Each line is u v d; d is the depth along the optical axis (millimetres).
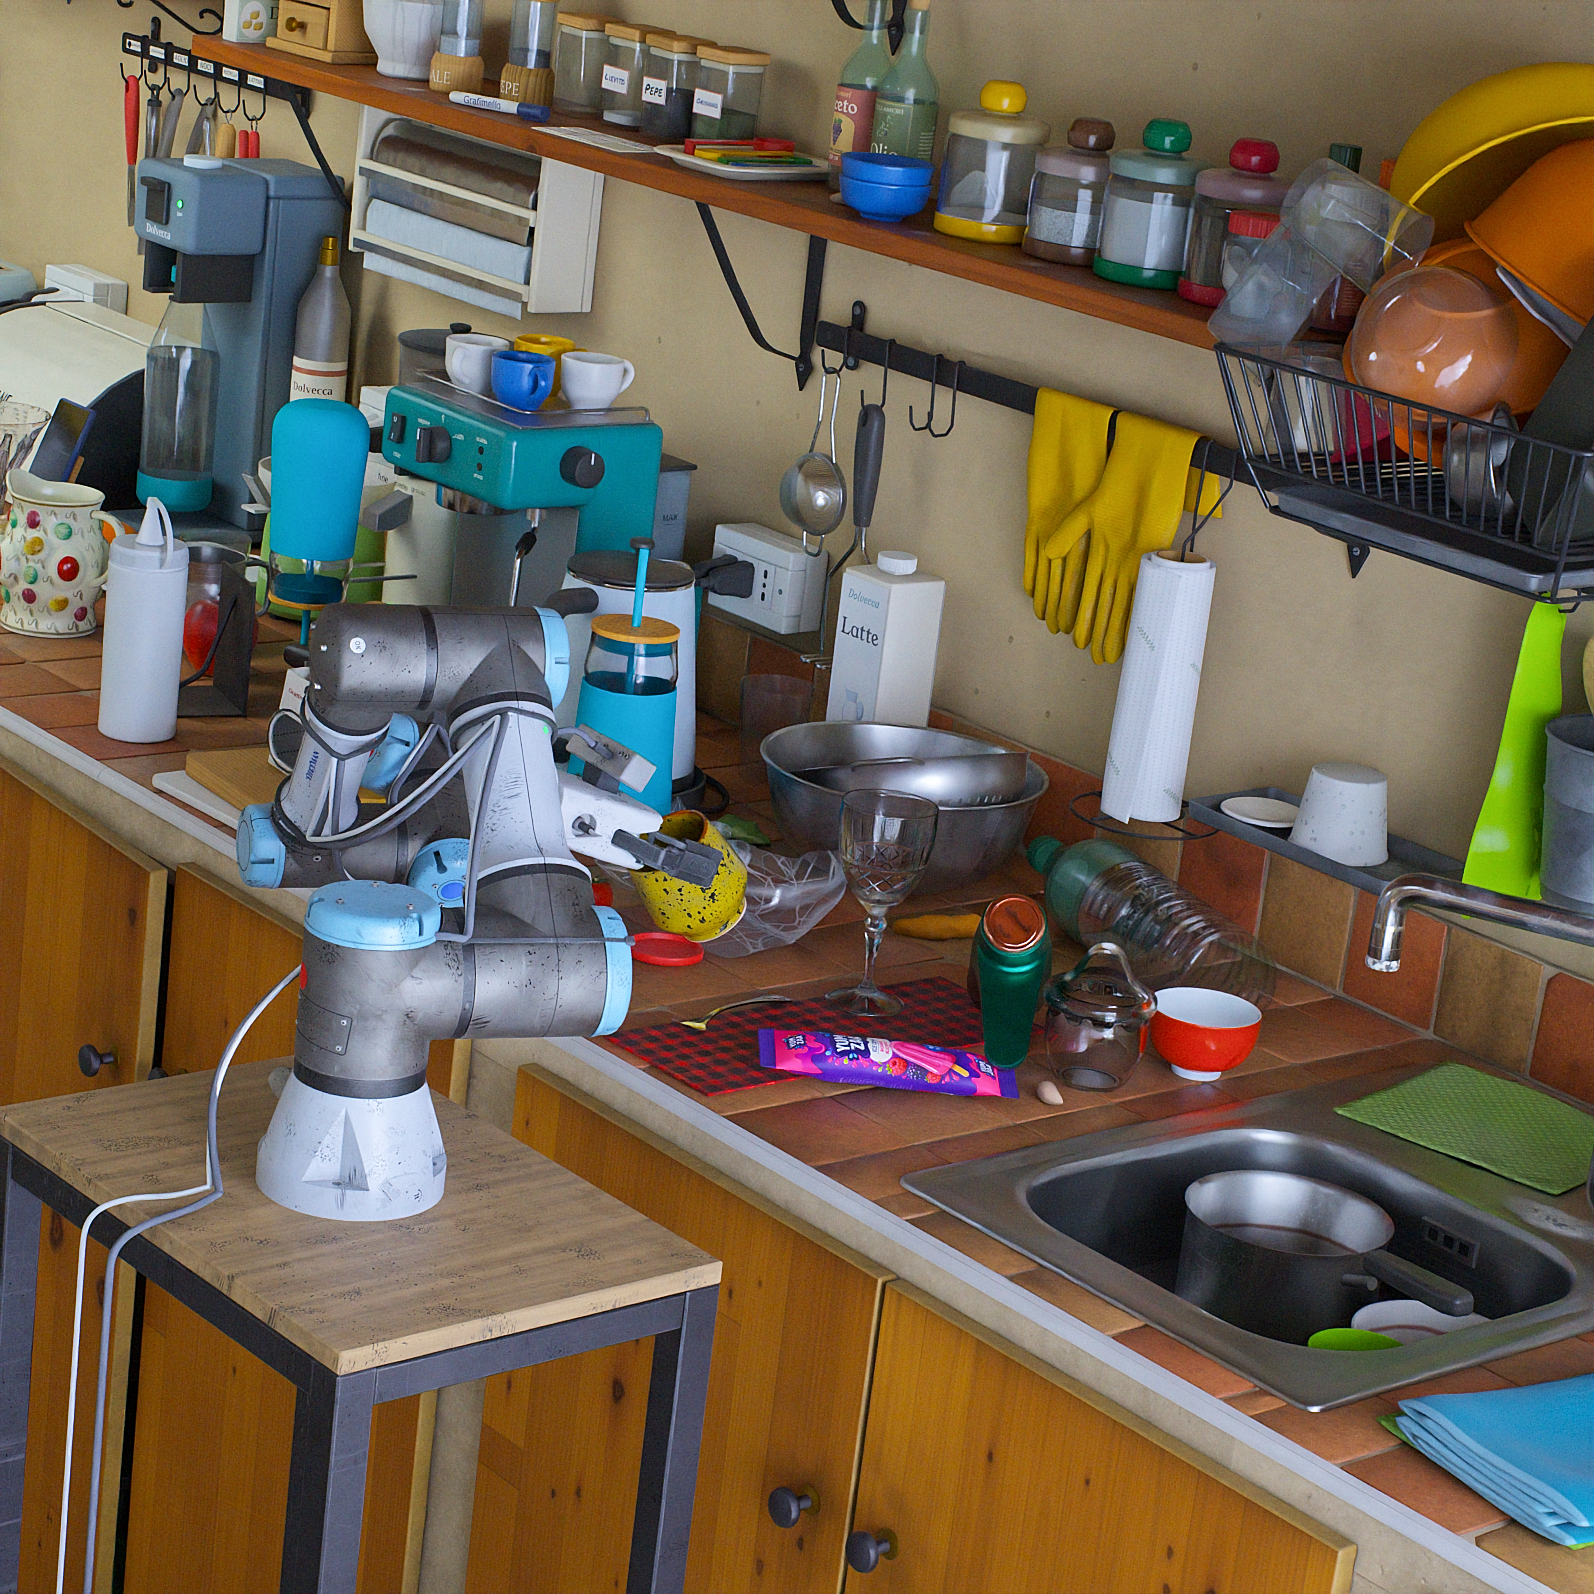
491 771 2573
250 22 4089
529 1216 2551
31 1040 3502
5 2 4824
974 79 3465
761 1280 2717
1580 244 2653
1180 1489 2407
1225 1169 2871
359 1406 2340
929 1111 2839
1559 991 3028
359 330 4277
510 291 3911
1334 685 3199
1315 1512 2345
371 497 3938
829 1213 2682
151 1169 2553
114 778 3402
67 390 4322
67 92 4727
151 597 3462
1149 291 3115
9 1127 2606
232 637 3649
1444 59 3043
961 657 3554
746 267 3741
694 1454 2553
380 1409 3126
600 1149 2853
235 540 4254
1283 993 3199
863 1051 2855
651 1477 2554
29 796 3463
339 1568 2369
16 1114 2617
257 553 4259
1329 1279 2713
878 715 3494
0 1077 3563
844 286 3631
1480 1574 2241
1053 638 3457
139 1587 3472
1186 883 3337
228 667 3663
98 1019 3385
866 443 3542
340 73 3922
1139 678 3222
